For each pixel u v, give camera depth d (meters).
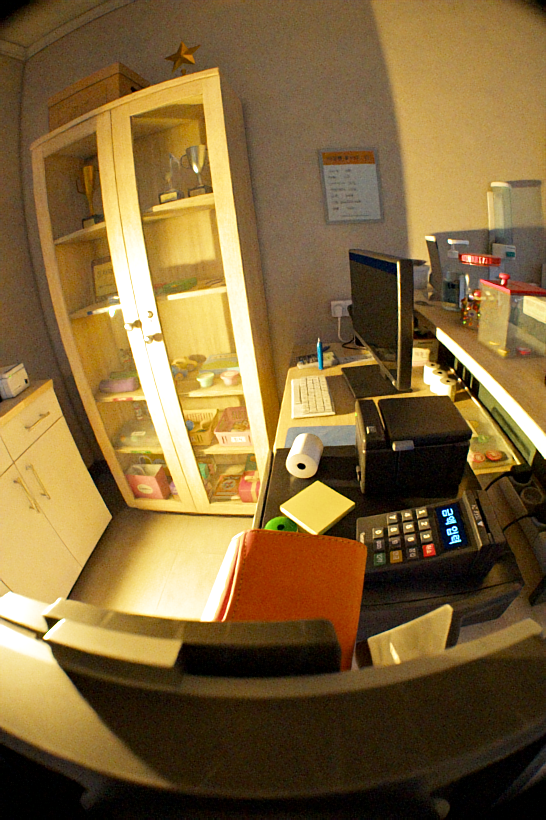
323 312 1.421
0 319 1.207
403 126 1.014
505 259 1.131
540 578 0.362
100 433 1.372
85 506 1.318
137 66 0.916
